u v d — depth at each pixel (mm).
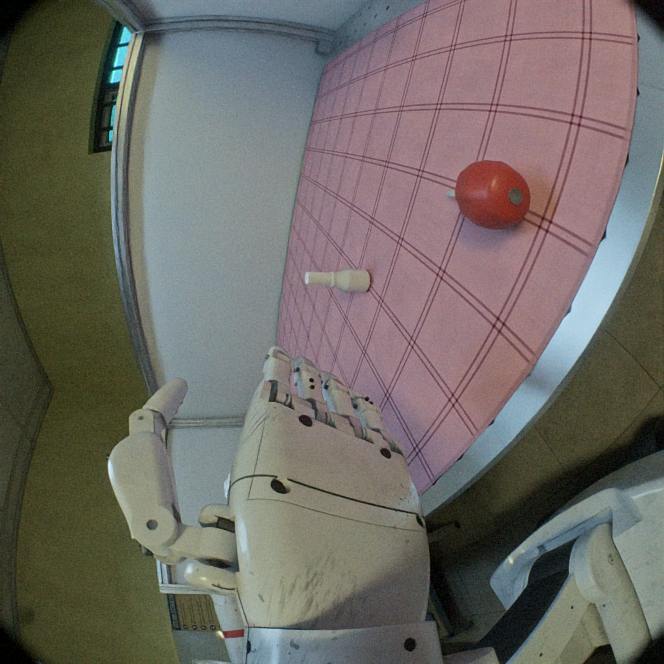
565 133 107
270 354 163
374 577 58
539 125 123
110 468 70
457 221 219
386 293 337
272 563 52
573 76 81
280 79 566
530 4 70
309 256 652
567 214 123
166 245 767
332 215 507
